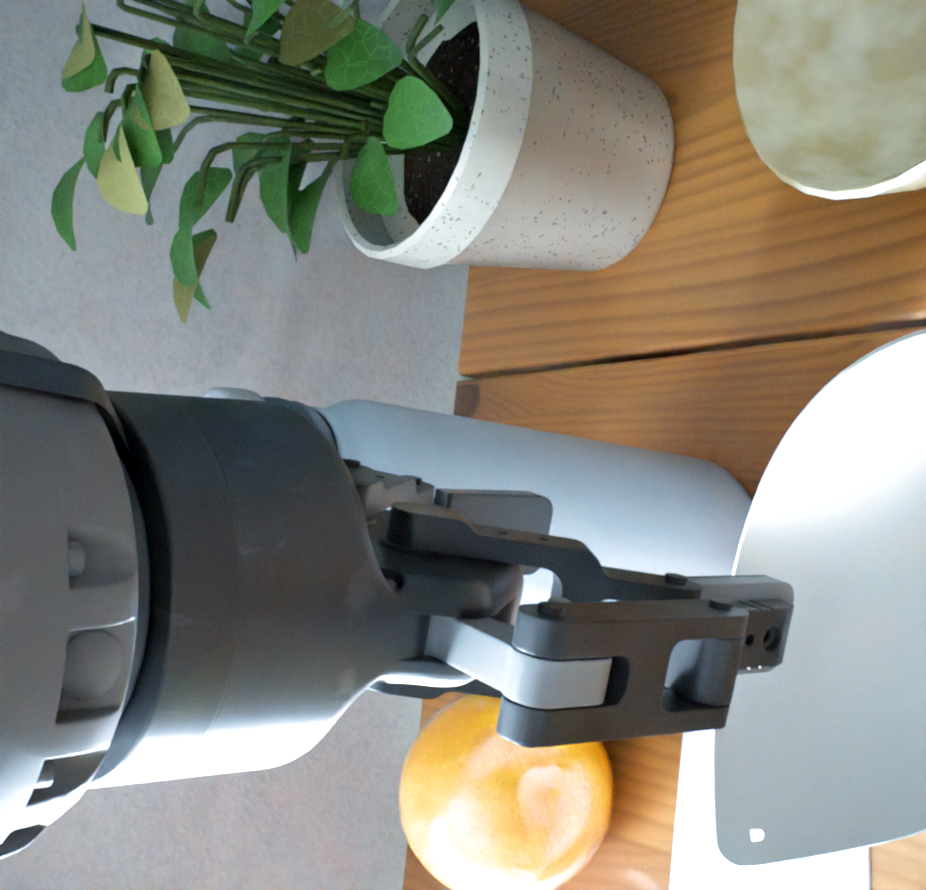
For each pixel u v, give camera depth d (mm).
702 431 610
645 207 647
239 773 727
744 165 612
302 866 742
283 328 744
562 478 519
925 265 527
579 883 635
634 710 313
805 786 417
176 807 711
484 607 318
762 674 422
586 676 302
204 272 724
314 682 301
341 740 754
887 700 424
